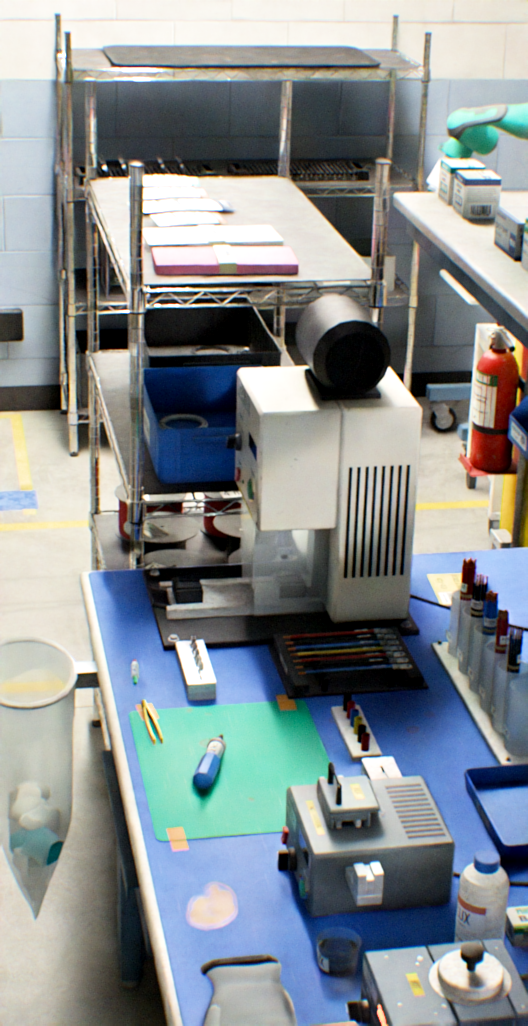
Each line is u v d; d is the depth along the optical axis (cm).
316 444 281.7
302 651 287.5
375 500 287.5
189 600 297.8
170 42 605.8
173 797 246.1
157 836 237.0
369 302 311.8
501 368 425.4
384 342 282.0
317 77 620.3
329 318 283.8
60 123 604.1
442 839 220.9
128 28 601.2
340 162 622.3
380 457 284.7
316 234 342.8
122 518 399.5
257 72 615.6
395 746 261.3
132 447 314.3
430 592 311.1
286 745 260.3
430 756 258.9
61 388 642.2
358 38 617.6
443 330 667.2
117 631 293.5
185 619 295.7
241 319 401.4
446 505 575.4
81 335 622.8
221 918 220.6
